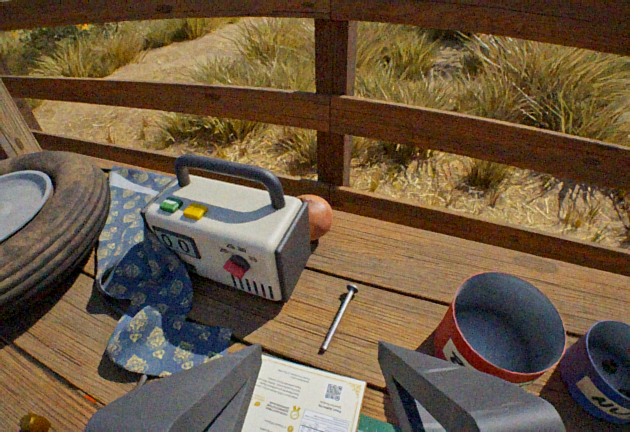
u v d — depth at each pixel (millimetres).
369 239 519
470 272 463
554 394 326
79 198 446
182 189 428
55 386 338
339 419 287
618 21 630
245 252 362
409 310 420
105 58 4191
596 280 440
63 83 1431
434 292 440
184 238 389
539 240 1095
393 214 1264
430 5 762
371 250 501
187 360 367
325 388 311
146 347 368
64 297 434
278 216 384
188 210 386
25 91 1589
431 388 81
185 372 92
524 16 700
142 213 404
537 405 62
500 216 1800
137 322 356
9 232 391
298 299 438
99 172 521
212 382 86
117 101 1384
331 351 381
